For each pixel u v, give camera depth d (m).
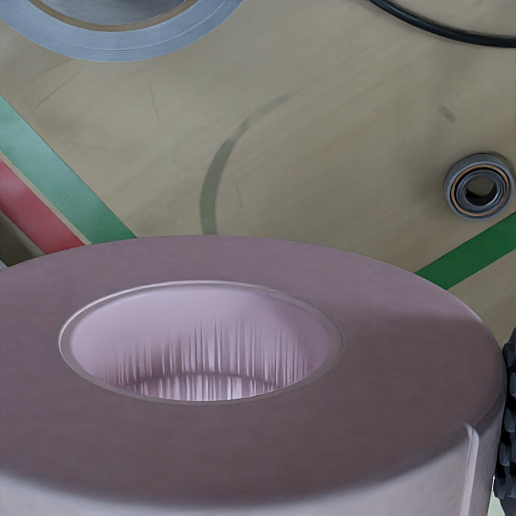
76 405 0.105
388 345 0.119
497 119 0.447
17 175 0.452
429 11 0.417
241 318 0.136
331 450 0.098
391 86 0.436
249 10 0.414
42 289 0.132
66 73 0.426
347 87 0.436
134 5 0.382
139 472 0.094
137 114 0.439
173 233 0.473
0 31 0.413
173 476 0.093
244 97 0.437
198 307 0.136
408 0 0.414
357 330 0.123
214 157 0.452
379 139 0.451
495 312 0.508
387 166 0.458
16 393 0.107
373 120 0.445
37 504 0.092
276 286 0.135
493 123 0.448
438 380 0.112
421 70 0.433
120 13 0.377
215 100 0.437
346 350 0.118
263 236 0.476
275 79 0.432
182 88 0.433
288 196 0.465
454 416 0.104
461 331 0.123
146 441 0.099
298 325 0.131
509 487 0.113
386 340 0.121
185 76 0.430
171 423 0.102
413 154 0.456
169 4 0.371
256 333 0.135
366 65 0.430
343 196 0.466
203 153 0.451
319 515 0.092
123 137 0.444
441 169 0.460
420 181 0.464
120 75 0.428
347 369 0.114
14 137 0.441
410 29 0.422
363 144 0.452
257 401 0.107
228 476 0.094
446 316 0.127
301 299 0.131
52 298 0.130
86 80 0.428
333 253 0.146
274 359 0.135
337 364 0.115
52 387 0.108
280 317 0.133
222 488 0.092
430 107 0.443
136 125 0.442
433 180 0.464
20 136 0.441
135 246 0.147
